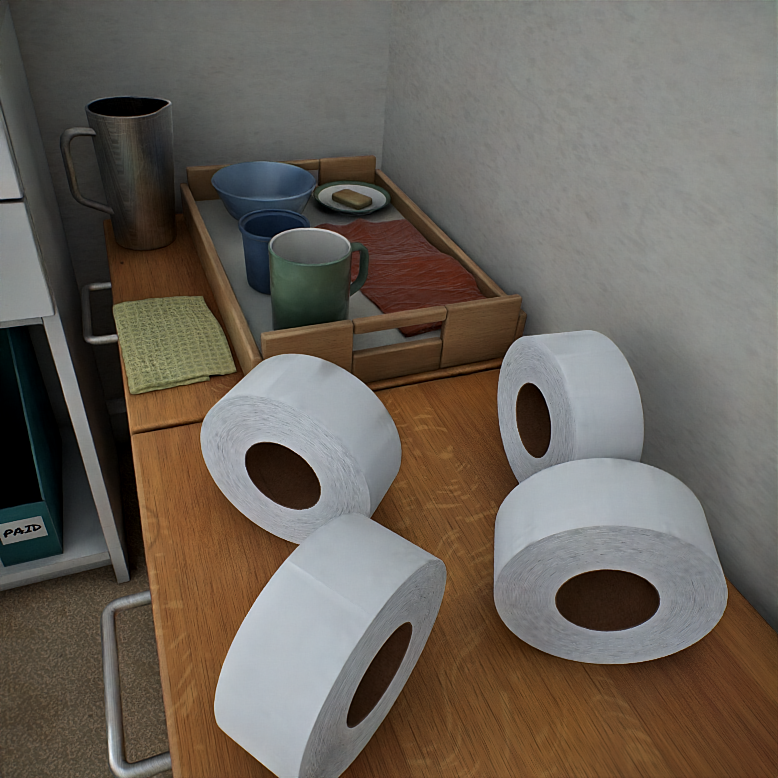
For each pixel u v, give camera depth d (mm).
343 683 325
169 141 848
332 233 685
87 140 950
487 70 778
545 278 739
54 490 992
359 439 456
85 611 988
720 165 502
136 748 845
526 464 580
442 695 440
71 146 947
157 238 883
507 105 752
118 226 869
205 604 480
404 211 957
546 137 695
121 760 401
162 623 466
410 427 648
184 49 927
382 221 928
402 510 564
